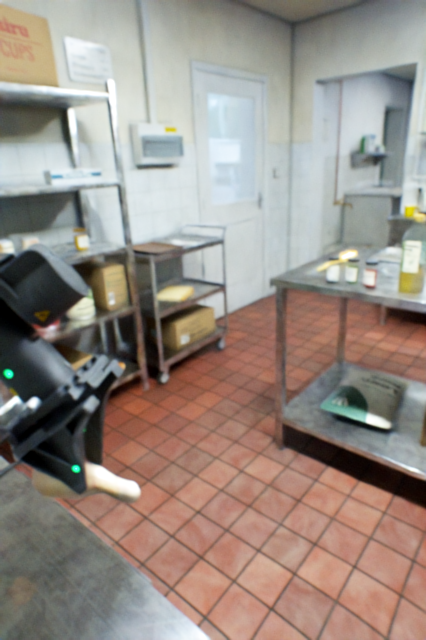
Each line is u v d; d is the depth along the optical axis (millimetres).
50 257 400
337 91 4826
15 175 2255
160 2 2769
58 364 418
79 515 1770
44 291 389
